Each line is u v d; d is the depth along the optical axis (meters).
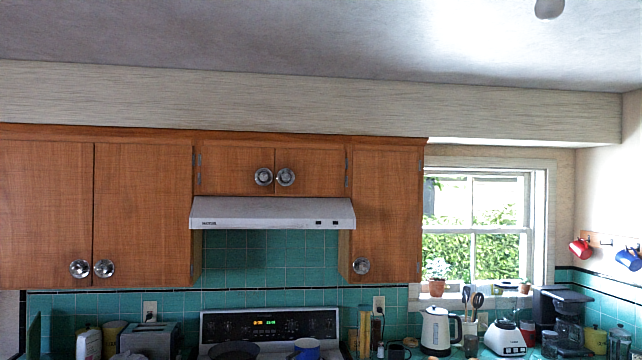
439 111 2.075
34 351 1.903
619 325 2.099
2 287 1.811
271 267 2.280
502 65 1.753
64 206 1.844
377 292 2.367
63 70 1.821
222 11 1.246
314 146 2.015
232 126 1.928
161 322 2.082
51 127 1.830
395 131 2.042
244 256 2.257
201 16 1.287
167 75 1.885
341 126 2.003
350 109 2.009
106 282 1.872
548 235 2.514
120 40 1.524
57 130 1.839
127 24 1.365
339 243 2.304
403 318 2.391
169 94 1.887
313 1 1.166
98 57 1.743
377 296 2.363
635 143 2.144
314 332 2.236
